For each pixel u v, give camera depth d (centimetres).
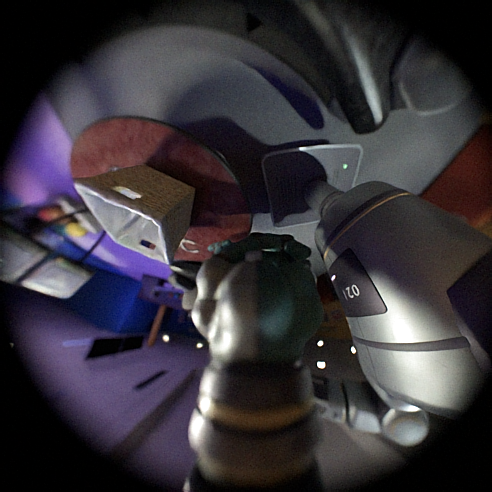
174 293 271.3
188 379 149.9
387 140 34.5
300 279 8.5
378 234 12.0
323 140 46.9
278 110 36.3
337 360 204.3
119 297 287.7
